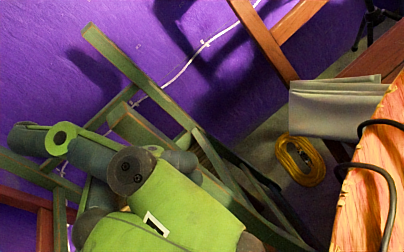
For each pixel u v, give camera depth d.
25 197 0.895
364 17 1.158
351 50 1.488
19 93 1.096
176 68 1.242
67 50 1.076
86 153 0.149
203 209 0.122
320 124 0.755
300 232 1.172
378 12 1.128
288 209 1.130
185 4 1.131
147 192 0.128
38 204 0.909
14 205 0.881
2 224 0.880
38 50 1.048
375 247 0.327
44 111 1.155
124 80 1.195
